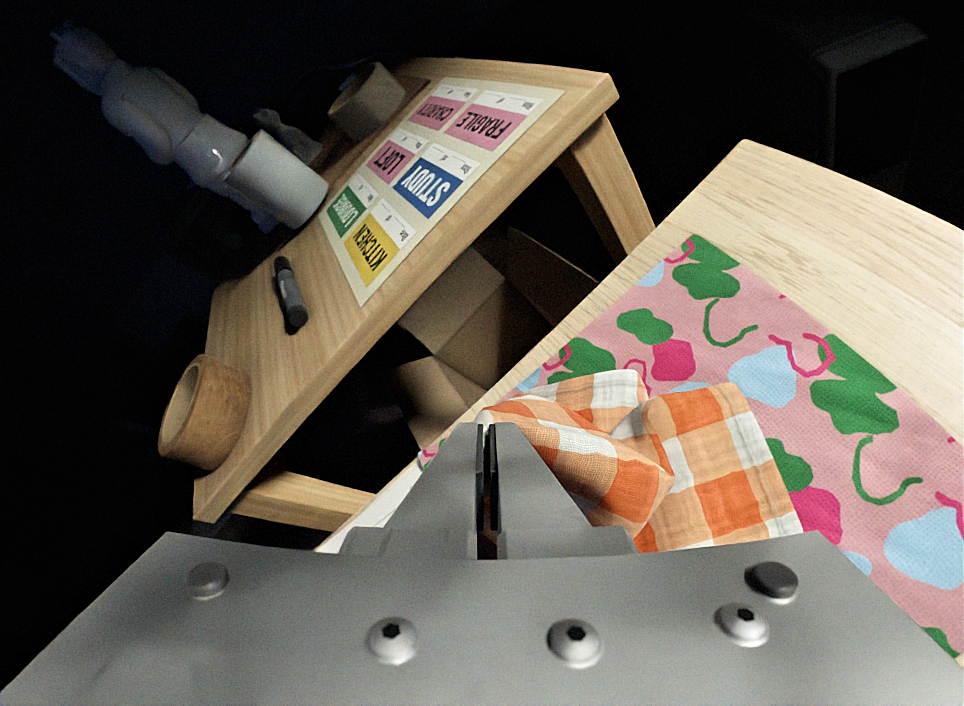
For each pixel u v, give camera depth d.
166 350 2.658
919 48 0.303
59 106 1.781
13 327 2.324
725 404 0.185
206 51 2.013
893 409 0.138
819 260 0.185
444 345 0.931
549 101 0.260
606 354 0.245
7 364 2.196
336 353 0.286
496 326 0.971
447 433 0.297
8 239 2.017
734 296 0.208
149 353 2.995
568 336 0.269
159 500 2.279
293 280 0.375
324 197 0.460
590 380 0.233
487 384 1.077
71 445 2.288
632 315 0.245
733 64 0.654
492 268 0.902
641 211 0.338
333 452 1.417
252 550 0.055
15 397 2.119
